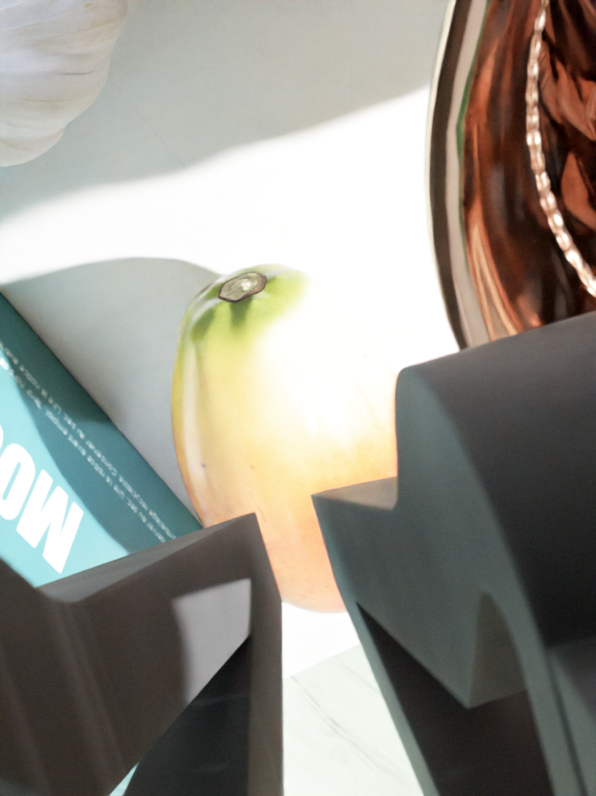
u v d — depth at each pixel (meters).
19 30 0.145
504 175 0.076
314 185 0.197
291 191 0.198
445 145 0.069
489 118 0.071
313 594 0.200
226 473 0.184
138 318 0.220
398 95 0.184
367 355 0.187
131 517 0.230
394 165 0.193
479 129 0.070
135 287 0.215
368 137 0.190
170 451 0.243
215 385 0.179
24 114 0.153
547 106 0.109
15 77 0.148
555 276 0.089
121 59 0.185
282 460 0.180
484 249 0.076
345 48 0.180
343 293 0.211
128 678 0.058
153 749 0.082
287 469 0.181
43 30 0.146
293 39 0.180
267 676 0.092
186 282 0.213
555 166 0.104
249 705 0.083
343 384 0.181
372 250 0.204
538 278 0.085
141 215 0.204
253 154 0.194
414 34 0.177
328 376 0.179
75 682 0.051
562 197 0.098
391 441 0.189
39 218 0.207
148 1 0.178
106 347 0.225
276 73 0.184
